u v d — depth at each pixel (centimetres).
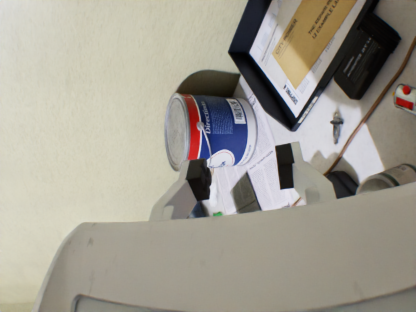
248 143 56.6
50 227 79.5
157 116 64.8
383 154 30.0
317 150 41.7
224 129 52.7
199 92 64.8
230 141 53.9
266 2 49.4
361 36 28.8
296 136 46.3
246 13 50.0
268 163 54.3
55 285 9.1
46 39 38.8
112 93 54.3
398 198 7.3
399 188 7.6
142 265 9.2
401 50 26.0
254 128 56.8
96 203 80.4
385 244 6.5
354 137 34.6
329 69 37.3
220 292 7.5
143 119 63.6
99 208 83.1
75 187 70.6
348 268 6.5
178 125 54.1
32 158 55.9
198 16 49.4
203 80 62.4
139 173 78.3
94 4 38.9
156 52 51.7
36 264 94.9
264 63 52.3
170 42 51.3
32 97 45.2
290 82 45.9
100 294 8.6
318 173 10.6
